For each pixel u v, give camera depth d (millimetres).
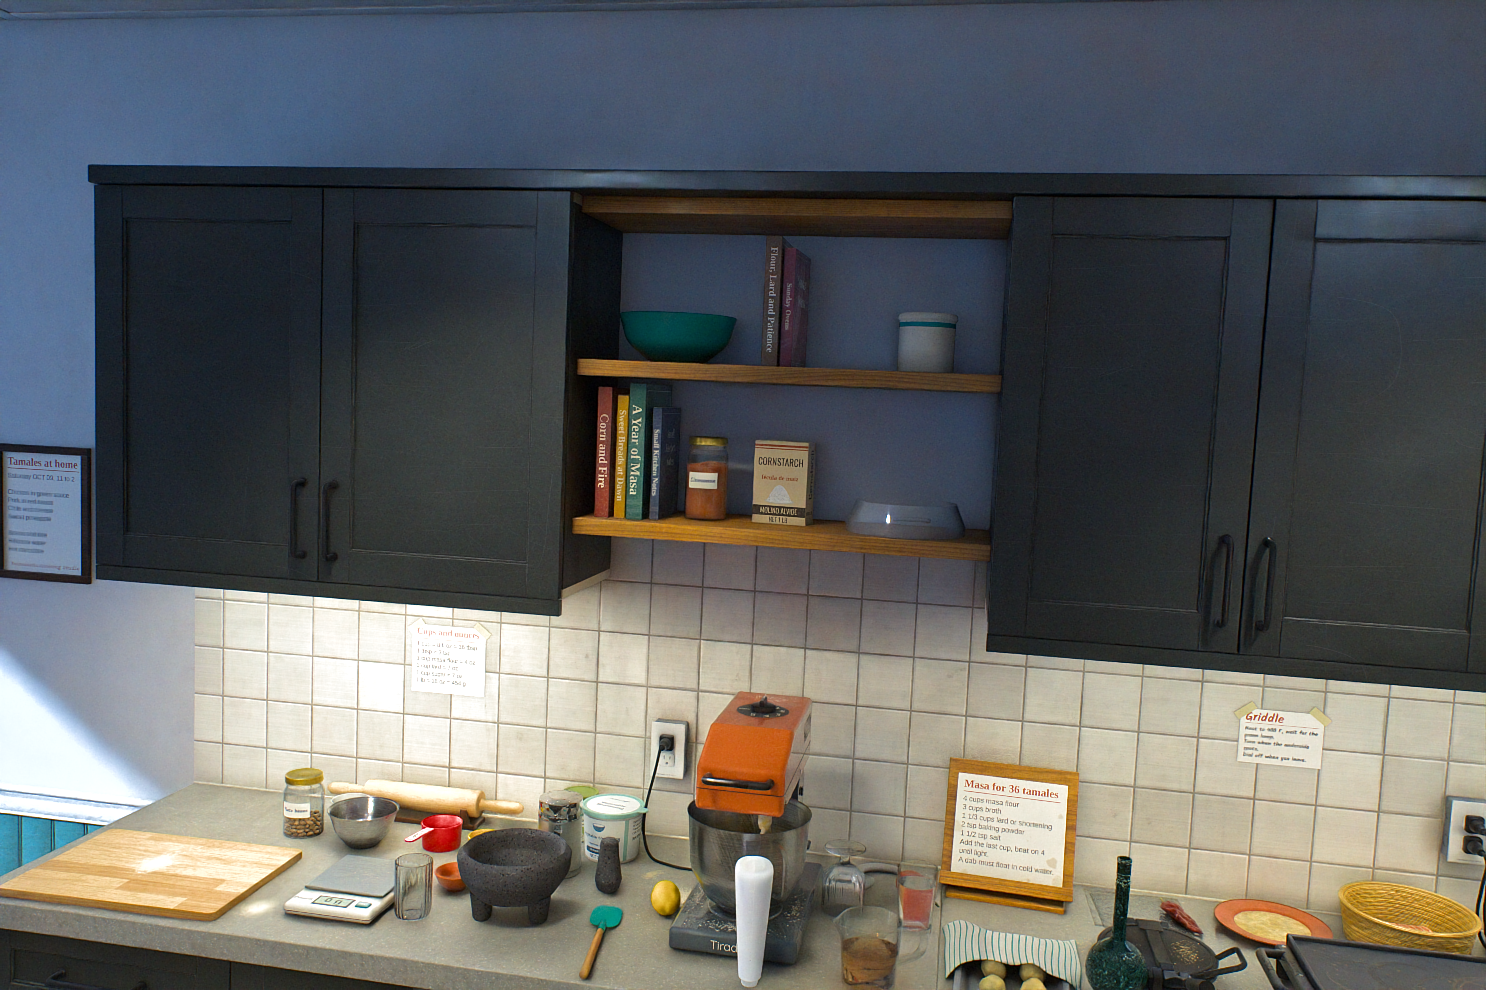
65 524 2765
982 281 2332
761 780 1957
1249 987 1980
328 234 2232
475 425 2213
